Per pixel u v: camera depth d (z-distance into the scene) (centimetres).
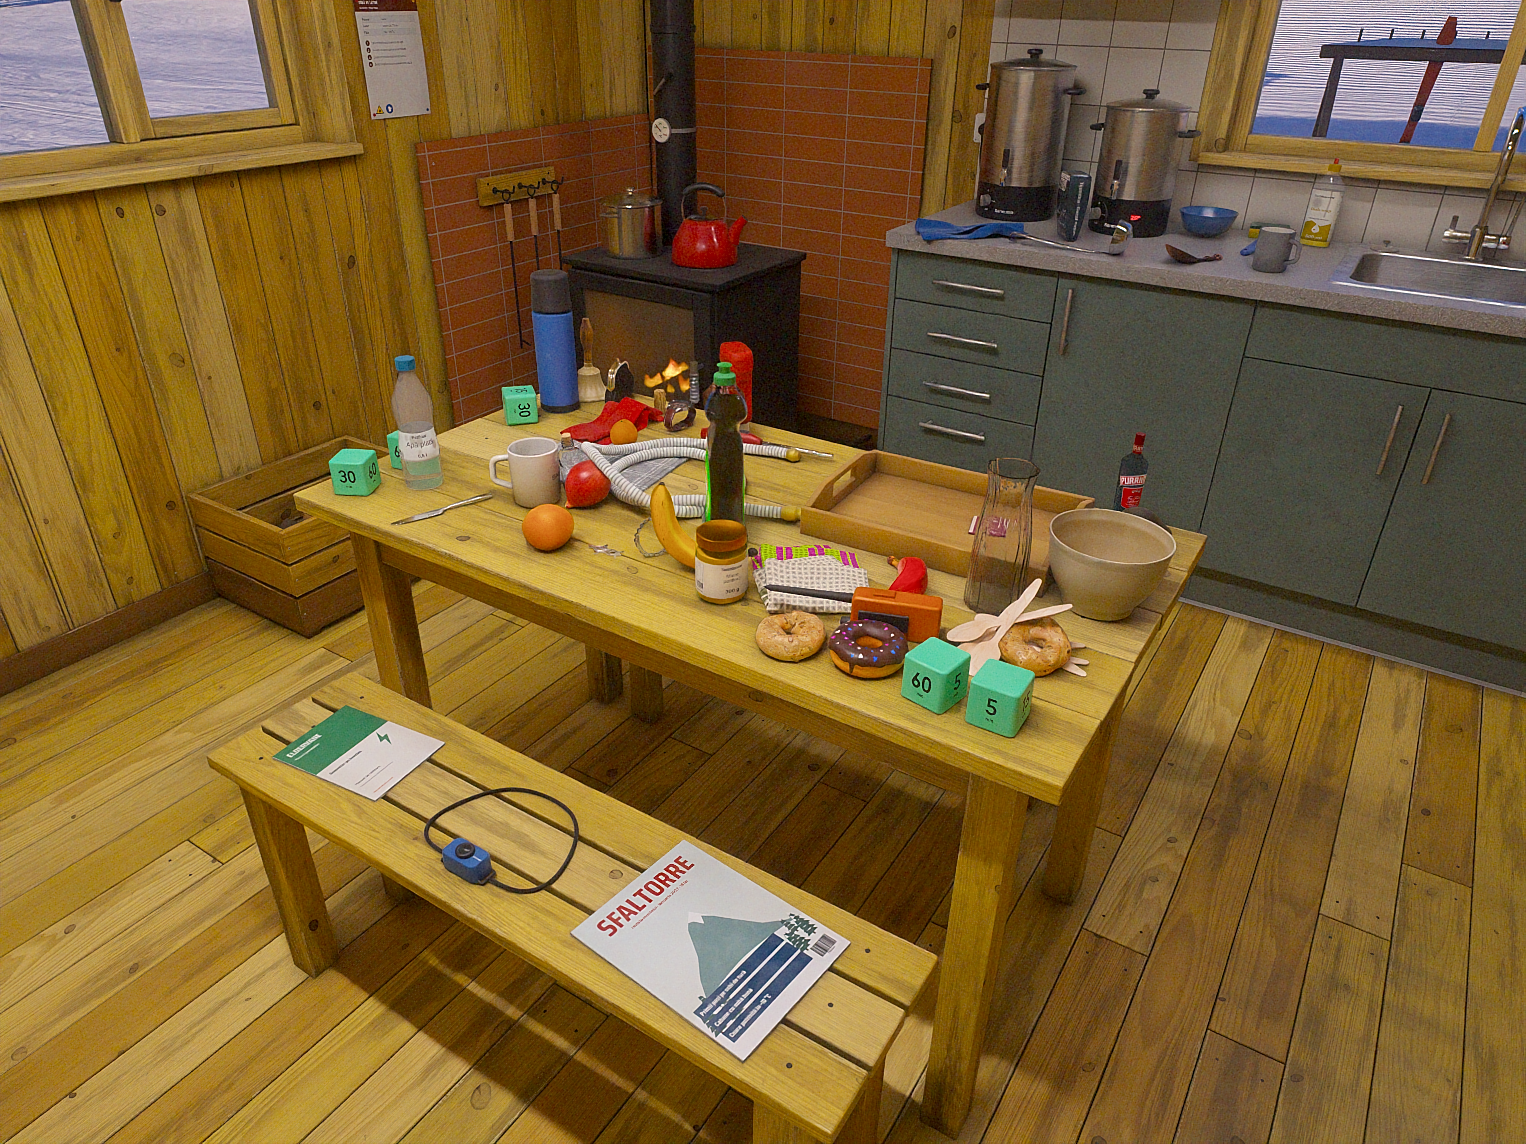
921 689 120.1
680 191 320.4
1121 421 271.2
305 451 294.4
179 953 180.6
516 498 165.5
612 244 309.1
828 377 380.3
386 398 315.0
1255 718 243.3
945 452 303.4
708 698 247.3
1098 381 270.1
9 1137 151.7
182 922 186.6
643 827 145.6
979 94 312.5
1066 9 289.4
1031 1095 159.4
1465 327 218.8
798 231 362.2
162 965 178.4
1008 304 274.7
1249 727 240.2
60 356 235.2
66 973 176.8
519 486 163.7
